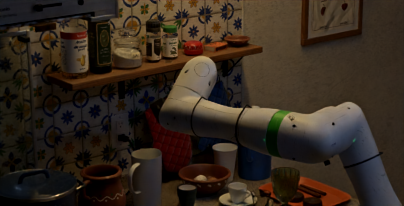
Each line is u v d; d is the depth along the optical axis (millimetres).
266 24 3538
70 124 3058
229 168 3290
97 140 3142
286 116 2420
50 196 2653
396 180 4271
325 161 2416
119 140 3187
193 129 2583
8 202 2654
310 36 3683
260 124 2439
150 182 3037
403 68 4131
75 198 2753
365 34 3918
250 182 3305
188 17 3282
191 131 2594
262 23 3523
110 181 2890
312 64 3748
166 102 2641
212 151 3385
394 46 4058
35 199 2636
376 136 4109
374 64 3997
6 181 2750
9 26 2317
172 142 3249
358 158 2505
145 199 3052
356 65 3922
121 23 3104
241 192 3071
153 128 3184
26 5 2321
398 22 4041
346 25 3804
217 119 2535
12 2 2295
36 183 2724
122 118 3188
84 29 2925
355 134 2497
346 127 2434
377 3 3925
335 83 3861
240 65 3490
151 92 3246
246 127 2465
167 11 3217
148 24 3074
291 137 2380
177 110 2604
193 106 2584
